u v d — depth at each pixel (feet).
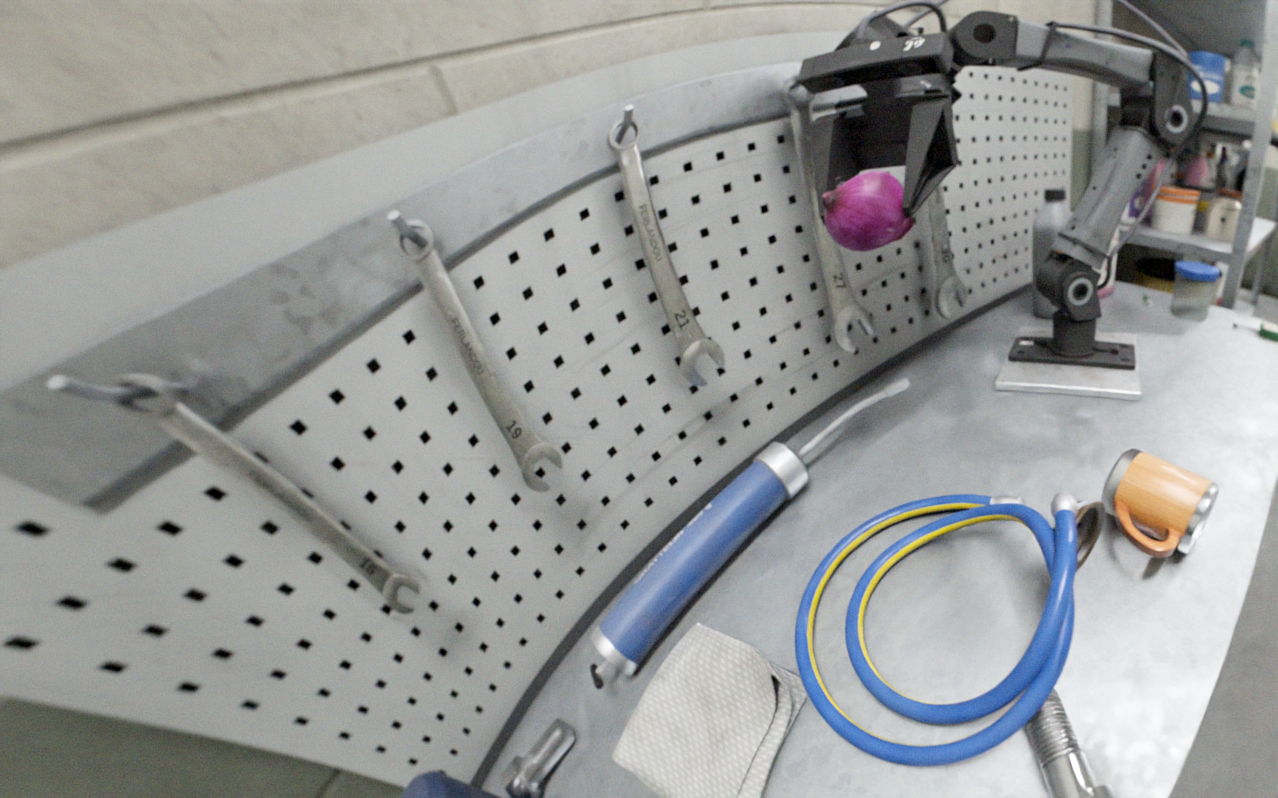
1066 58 0.929
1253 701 3.655
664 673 0.865
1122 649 1.092
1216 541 1.331
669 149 0.648
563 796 0.617
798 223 1.223
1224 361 2.158
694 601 1.131
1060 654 0.889
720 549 1.148
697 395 1.198
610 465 0.973
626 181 0.549
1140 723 0.963
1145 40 0.770
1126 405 1.820
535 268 0.474
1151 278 3.485
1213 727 3.512
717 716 0.869
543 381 0.651
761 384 1.428
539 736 0.705
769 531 1.332
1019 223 2.343
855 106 0.772
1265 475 1.548
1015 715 0.852
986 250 2.222
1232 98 2.129
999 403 1.815
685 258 0.924
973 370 2.012
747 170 0.929
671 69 0.454
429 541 0.360
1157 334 2.342
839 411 1.800
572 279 0.607
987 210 2.055
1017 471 1.528
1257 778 3.182
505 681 0.652
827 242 1.258
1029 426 1.705
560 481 0.808
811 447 1.470
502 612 0.648
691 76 0.526
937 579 1.225
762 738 0.854
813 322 1.514
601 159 0.469
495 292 0.385
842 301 1.443
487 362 0.409
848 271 1.538
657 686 0.838
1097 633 1.122
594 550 0.988
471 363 0.362
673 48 0.420
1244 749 3.362
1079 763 0.808
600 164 0.476
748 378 1.364
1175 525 1.166
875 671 0.994
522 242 0.394
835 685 0.999
